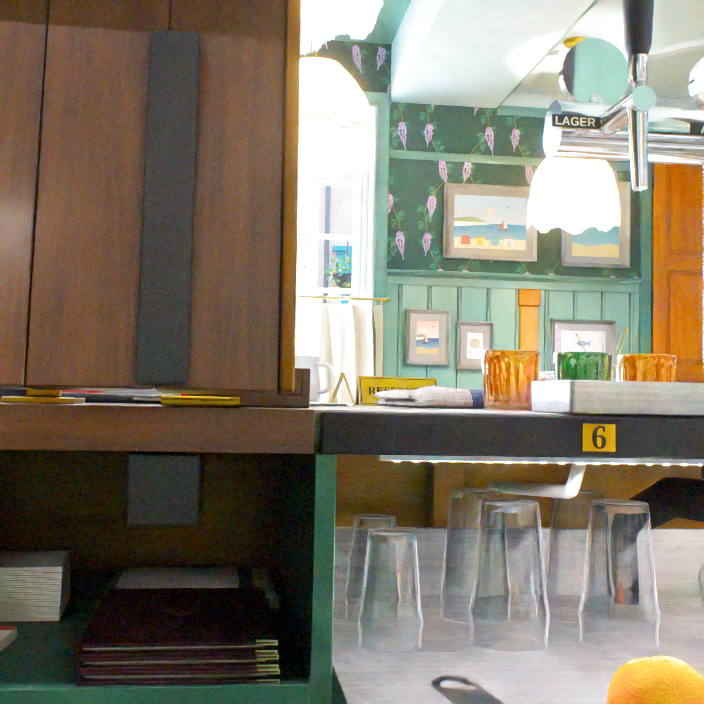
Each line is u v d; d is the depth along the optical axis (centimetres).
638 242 558.1
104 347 74.1
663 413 83.3
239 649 79.4
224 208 77.1
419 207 542.1
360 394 134.9
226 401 77.4
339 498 130.8
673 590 128.4
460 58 471.8
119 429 77.0
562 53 486.3
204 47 79.0
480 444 80.8
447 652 96.7
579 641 102.3
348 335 514.4
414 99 537.7
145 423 77.3
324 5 251.0
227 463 129.1
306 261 551.9
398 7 508.1
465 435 80.7
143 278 74.8
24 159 75.6
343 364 515.4
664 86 533.4
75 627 95.8
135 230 75.9
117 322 74.6
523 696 82.8
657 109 99.0
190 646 78.9
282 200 78.0
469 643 100.5
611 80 101.3
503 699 81.8
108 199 76.0
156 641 78.3
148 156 76.3
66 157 76.1
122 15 78.5
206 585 115.5
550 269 550.3
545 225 484.6
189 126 77.2
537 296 545.6
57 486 126.1
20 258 74.3
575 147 97.9
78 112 76.8
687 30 453.1
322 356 516.6
